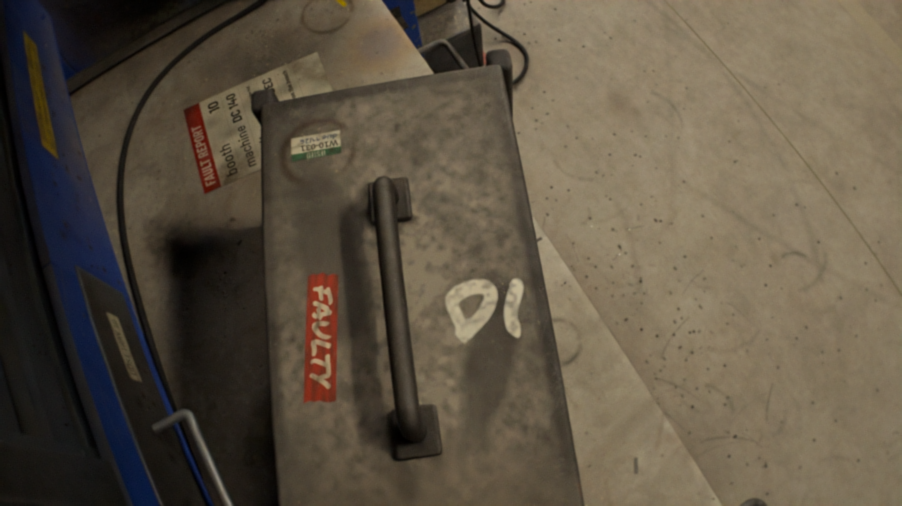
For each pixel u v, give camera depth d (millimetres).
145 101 922
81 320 522
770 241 1716
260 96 572
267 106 565
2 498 301
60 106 720
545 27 2021
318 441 459
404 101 555
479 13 2059
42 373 442
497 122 541
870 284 1645
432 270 499
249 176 865
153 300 811
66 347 487
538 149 1867
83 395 472
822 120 1836
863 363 1570
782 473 1495
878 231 1697
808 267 1680
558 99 1922
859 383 1553
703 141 1839
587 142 1864
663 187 1797
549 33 2011
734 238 1727
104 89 945
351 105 558
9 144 566
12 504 309
